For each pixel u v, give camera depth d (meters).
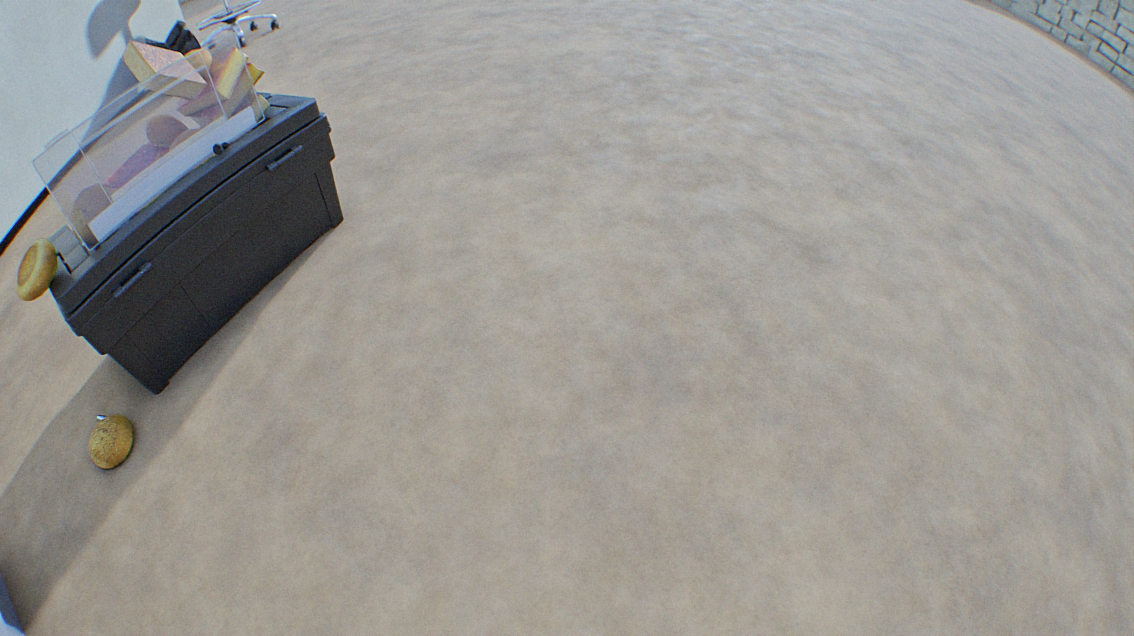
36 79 0.895
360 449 0.480
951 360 0.514
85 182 1.025
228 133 0.514
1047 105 1.320
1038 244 0.672
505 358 0.549
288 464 0.468
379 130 0.939
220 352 0.571
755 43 1.291
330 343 0.573
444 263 0.656
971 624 0.312
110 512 0.417
